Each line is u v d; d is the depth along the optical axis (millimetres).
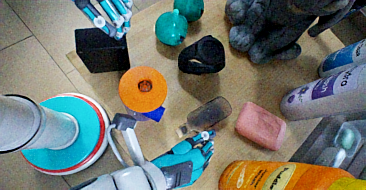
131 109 230
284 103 374
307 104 321
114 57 284
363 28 1663
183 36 333
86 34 251
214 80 372
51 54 1084
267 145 338
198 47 288
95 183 146
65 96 908
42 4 1143
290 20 317
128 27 235
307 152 714
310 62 436
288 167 206
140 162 196
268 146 339
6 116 428
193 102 352
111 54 273
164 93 243
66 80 1068
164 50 364
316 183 161
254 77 393
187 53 304
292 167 201
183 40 342
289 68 418
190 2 336
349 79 260
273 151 362
